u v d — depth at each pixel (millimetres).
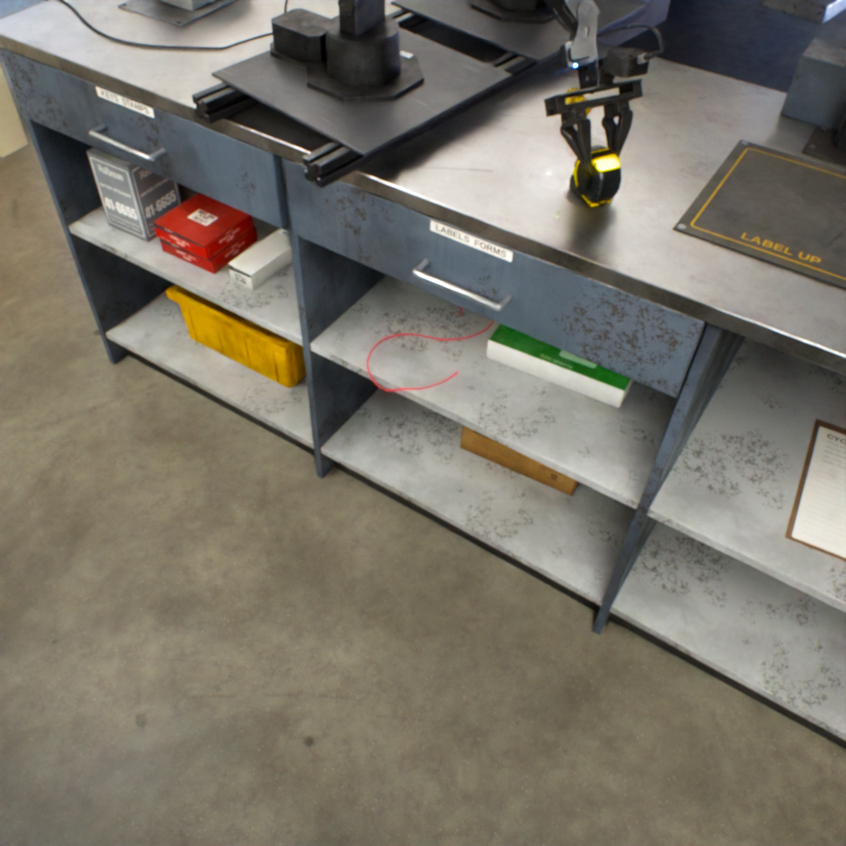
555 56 1592
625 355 1249
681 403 1268
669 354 1202
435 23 1702
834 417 1634
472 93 1409
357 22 1343
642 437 1584
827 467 1538
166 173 1615
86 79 1566
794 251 1192
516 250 1242
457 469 1964
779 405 1653
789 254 1187
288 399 2109
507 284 1293
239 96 1419
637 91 1213
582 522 1869
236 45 1591
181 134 1515
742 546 1419
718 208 1264
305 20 1465
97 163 1873
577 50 1163
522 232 1215
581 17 1153
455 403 1633
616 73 1110
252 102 1447
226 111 1414
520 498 1910
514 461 1938
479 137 1401
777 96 1531
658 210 1262
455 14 1635
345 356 1718
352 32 1354
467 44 1651
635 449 1562
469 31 1581
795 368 1728
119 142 1580
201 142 1497
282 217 1509
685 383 1240
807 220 1247
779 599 1749
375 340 1755
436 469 1963
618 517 1881
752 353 1756
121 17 1696
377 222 1370
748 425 1613
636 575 1778
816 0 2841
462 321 1806
